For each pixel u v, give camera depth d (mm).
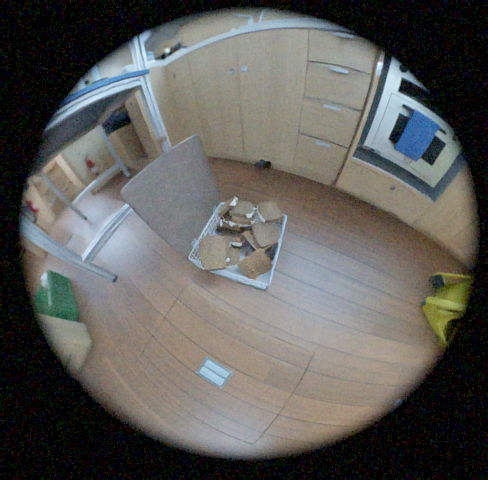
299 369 301
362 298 411
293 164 784
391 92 195
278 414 205
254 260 458
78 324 282
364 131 451
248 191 784
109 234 413
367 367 251
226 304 447
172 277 507
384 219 631
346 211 673
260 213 526
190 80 506
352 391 209
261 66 361
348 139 480
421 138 218
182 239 410
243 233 551
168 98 614
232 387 275
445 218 331
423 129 189
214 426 173
